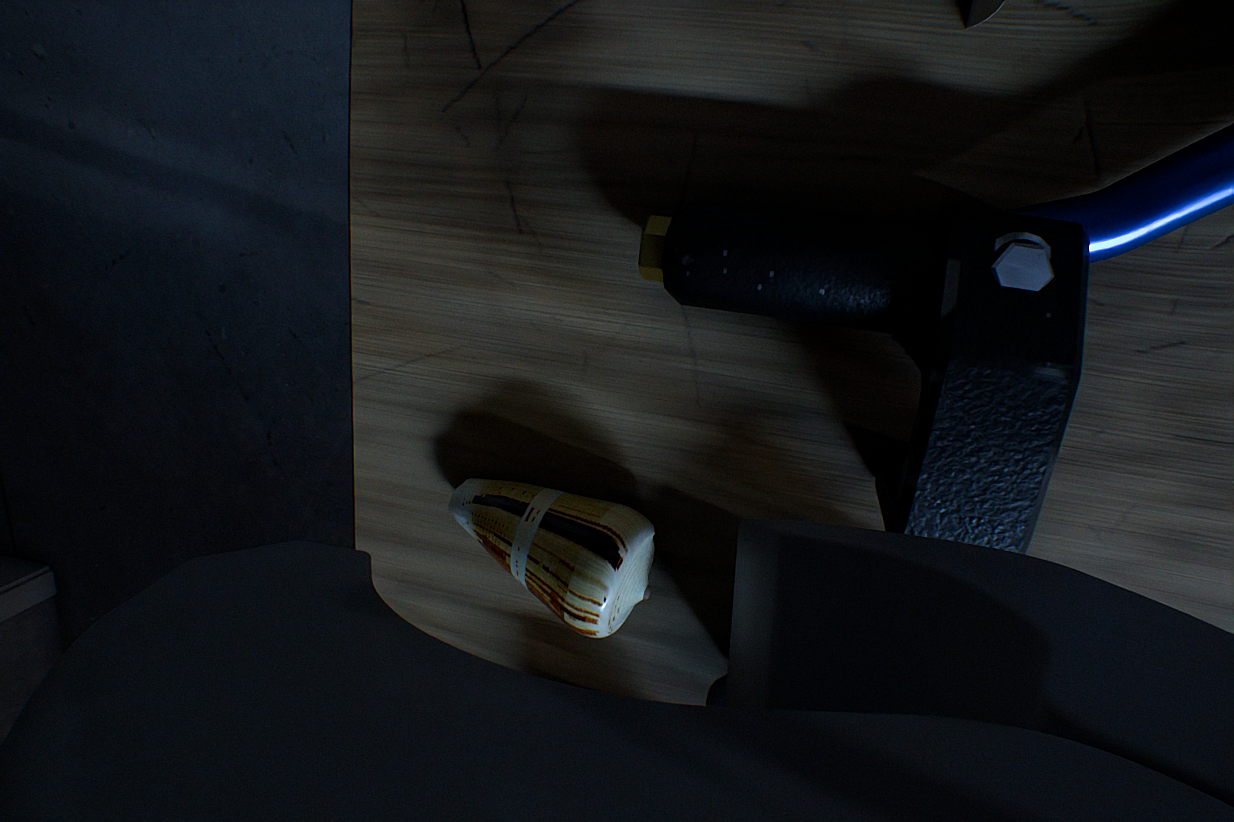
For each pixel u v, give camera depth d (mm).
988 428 133
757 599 110
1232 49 136
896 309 142
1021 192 150
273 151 1057
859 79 151
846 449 175
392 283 191
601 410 187
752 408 177
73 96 1112
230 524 1287
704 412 181
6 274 1248
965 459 135
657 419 184
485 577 211
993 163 150
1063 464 164
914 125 151
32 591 1414
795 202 161
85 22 1069
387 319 194
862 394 170
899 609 79
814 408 174
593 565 168
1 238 1227
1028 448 132
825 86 153
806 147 158
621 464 190
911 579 78
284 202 1077
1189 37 137
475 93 171
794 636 96
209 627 54
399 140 179
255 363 1172
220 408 1217
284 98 1029
